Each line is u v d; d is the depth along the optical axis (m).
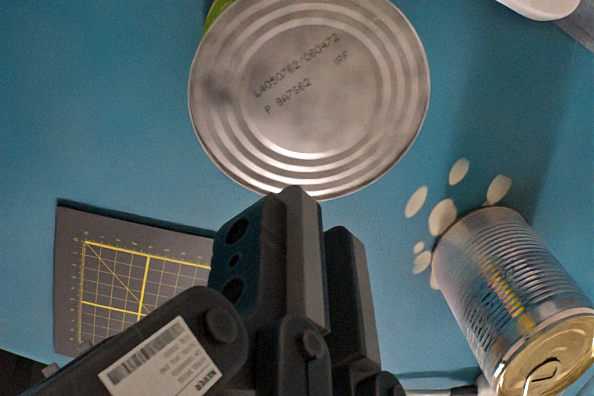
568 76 0.266
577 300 0.222
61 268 0.288
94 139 0.253
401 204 0.297
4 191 0.260
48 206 0.269
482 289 0.259
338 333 0.096
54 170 0.259
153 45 0.233
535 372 0.232
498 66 0.259
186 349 0.054
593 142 0.292
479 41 0.250
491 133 0.280
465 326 0.269
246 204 0.285
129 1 0.219
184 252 0.292
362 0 0.138
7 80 0.228
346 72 0.149
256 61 0.144
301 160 0.163
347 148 0.163
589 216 0.324
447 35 0.247
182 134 0.259
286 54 0.144
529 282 0.239
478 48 0.252
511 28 0.247
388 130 0.161
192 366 0.053
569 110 0.278
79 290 0.298
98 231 0.278
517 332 0.223
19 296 0.300
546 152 0.291
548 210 0.315
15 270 0.289
